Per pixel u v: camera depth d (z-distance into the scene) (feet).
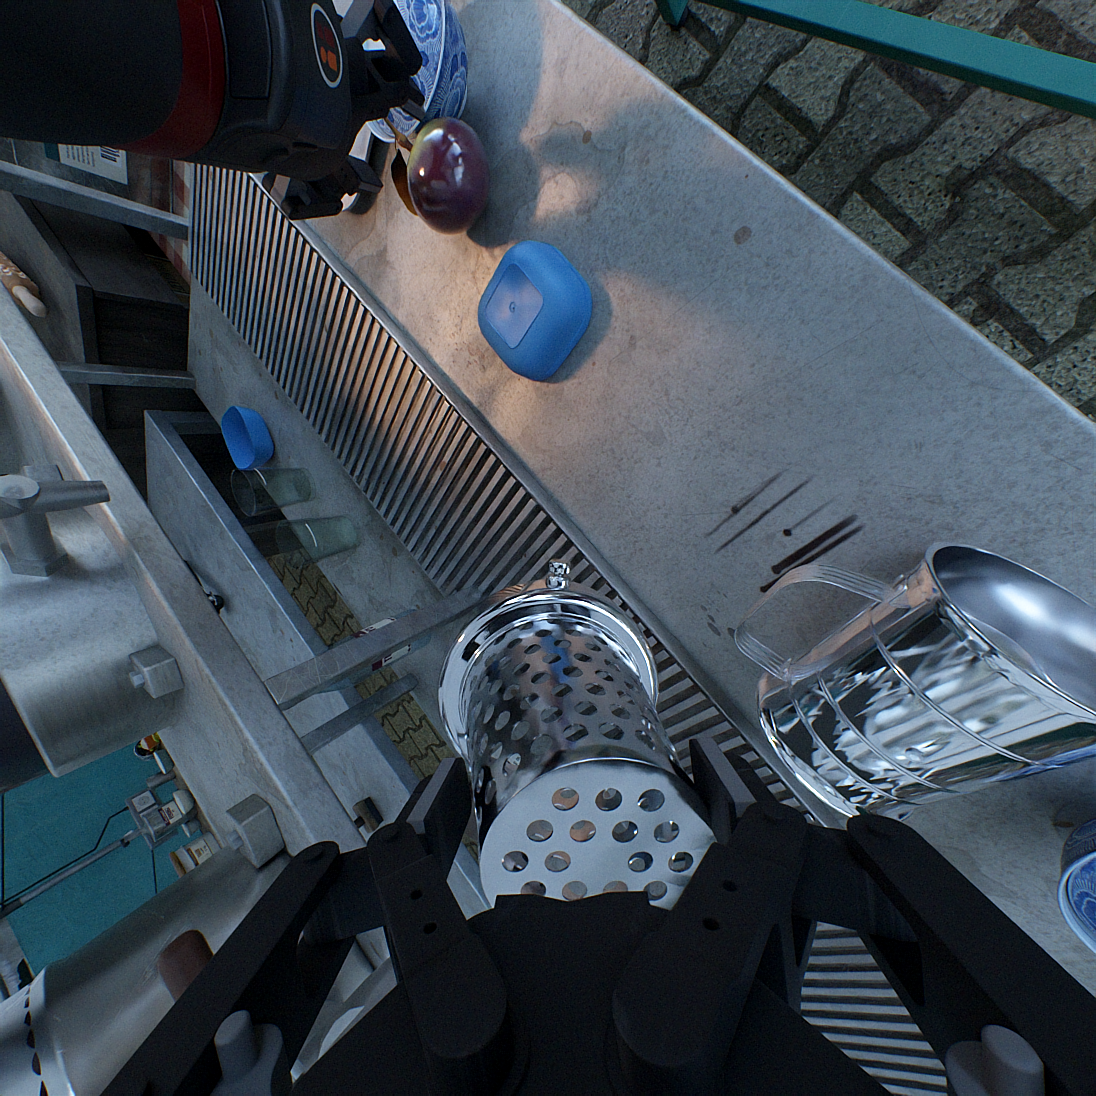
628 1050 0.170
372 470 1.927
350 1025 0.651
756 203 0.971
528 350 1.258
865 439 0.984
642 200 1.095
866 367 0.947
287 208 0.992
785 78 2.599
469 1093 0.175
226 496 4.296
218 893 0.972
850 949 1.367
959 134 2.294
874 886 0.275
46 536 1.016
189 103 0.551
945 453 0.916
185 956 0.609
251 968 0.257
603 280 1.206
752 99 2.719
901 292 0.883
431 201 1.204
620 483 1.356
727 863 0.259
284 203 0.988
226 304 2.192
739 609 1.260
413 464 1.863
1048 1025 0.174
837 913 0.288
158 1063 0.212
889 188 2.493
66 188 1.860
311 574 7.969
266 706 1.051
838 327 0.954
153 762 9.211
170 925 0.912
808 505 1.085
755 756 1.273
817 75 2.521
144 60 0.475
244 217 1.911
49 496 0.953
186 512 2.958
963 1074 0.181
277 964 0.271
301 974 0.317
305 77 0.589
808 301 0.970
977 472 0.897
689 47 2.807
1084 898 0.842
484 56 1.210
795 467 1.077
